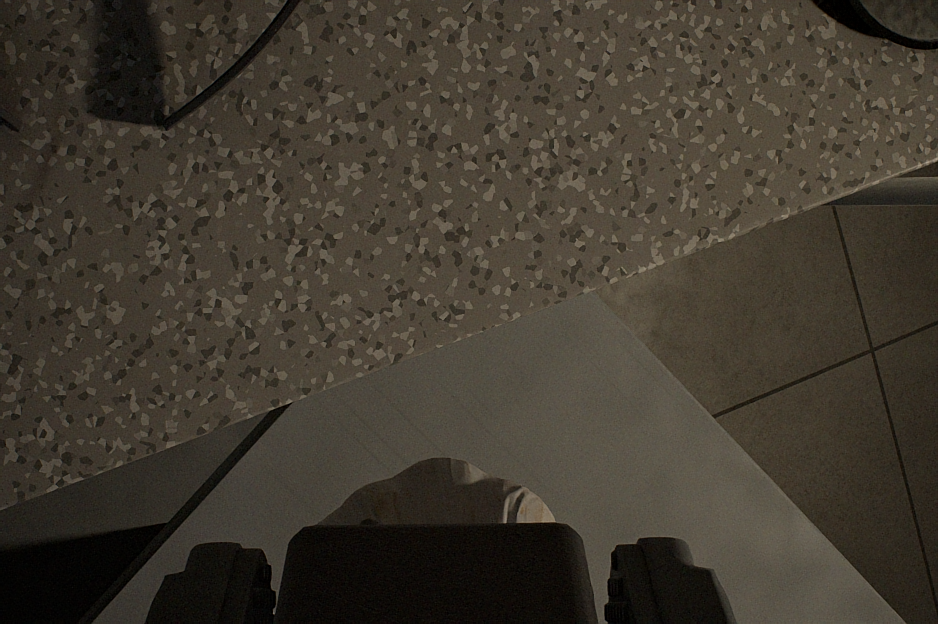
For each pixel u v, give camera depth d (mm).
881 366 1592
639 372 681
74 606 1345
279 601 172
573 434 673
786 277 1555
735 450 696
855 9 522
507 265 496
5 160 448
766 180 522
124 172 459
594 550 678
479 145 491
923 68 539
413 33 483
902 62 536
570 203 501
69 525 1342
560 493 672
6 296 450
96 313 458
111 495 1352
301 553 181
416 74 484
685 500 690
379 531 186
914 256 1599
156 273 463
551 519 266
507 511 260
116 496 1353
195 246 466
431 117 486
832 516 1582
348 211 480
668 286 1516
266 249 473
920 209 1599
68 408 457
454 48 488
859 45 531
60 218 454
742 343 1543
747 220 520
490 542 183
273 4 470
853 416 1585
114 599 617
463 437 658
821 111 527
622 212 507
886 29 526
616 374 677
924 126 540
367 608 168
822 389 1572
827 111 528
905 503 1609
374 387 645
